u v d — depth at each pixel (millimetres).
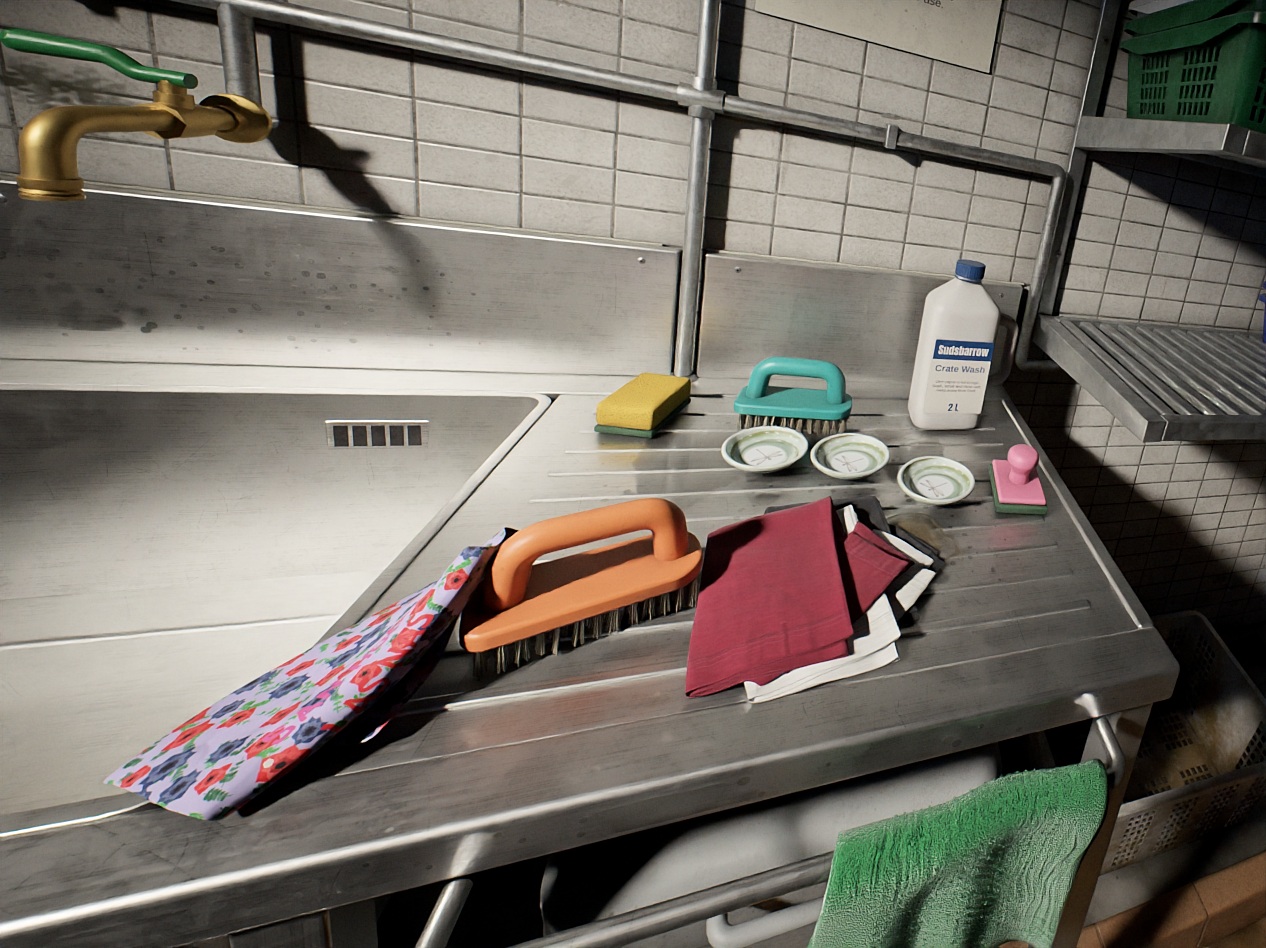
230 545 655
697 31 757
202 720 347
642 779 363
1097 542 684
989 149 950
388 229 682
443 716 377
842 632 470
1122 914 938
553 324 771
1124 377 832
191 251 626
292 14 592
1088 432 1202
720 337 856
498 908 712
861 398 910
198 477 630
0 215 570
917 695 454
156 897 278
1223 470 1395
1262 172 1132
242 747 322
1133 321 1163
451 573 386
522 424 673
